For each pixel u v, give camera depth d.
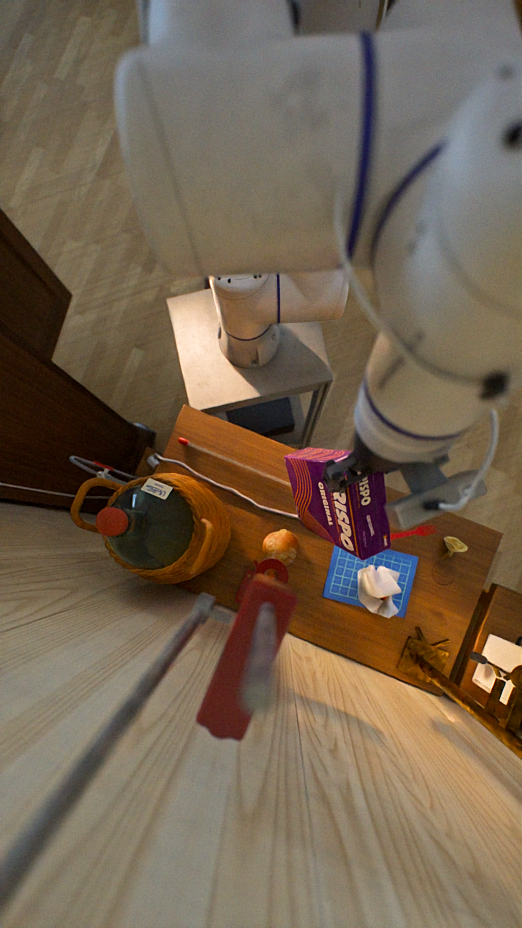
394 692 0.744
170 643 0.229
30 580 0.545
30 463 1.050
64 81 1.833
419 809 0.367
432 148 0.159
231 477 0.877
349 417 1.750
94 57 1.836
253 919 0.199
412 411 0.207
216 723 0.265
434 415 0.202
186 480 0.673
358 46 0.157
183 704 0.381
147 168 0.170
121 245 1.795
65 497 1.276
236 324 0.811
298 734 0.417
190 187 0.176
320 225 0.193
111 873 0.192
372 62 0.157
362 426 0.276
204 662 0.508
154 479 0.606
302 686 0.569
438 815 0.370
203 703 0.267
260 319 0.794
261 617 0.220
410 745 0.514
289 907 0.213
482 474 0.240
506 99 0.109
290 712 0.464
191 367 0.983
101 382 1.768
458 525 0.867
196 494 0.650
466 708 0.627
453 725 0.687
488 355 0.149
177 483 0.633
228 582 0.867
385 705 0.641
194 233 0.193
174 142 0.165
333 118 0.162
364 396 0.249
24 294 1.398
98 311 1.782
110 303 1.783
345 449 1.744
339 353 1.763
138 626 0.540
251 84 0.157
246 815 0.268
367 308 0.178
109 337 1.777
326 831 0.285
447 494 0.286
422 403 0.196
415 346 0.168
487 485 1.731
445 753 0.537
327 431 1.748
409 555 0.863
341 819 0.306
